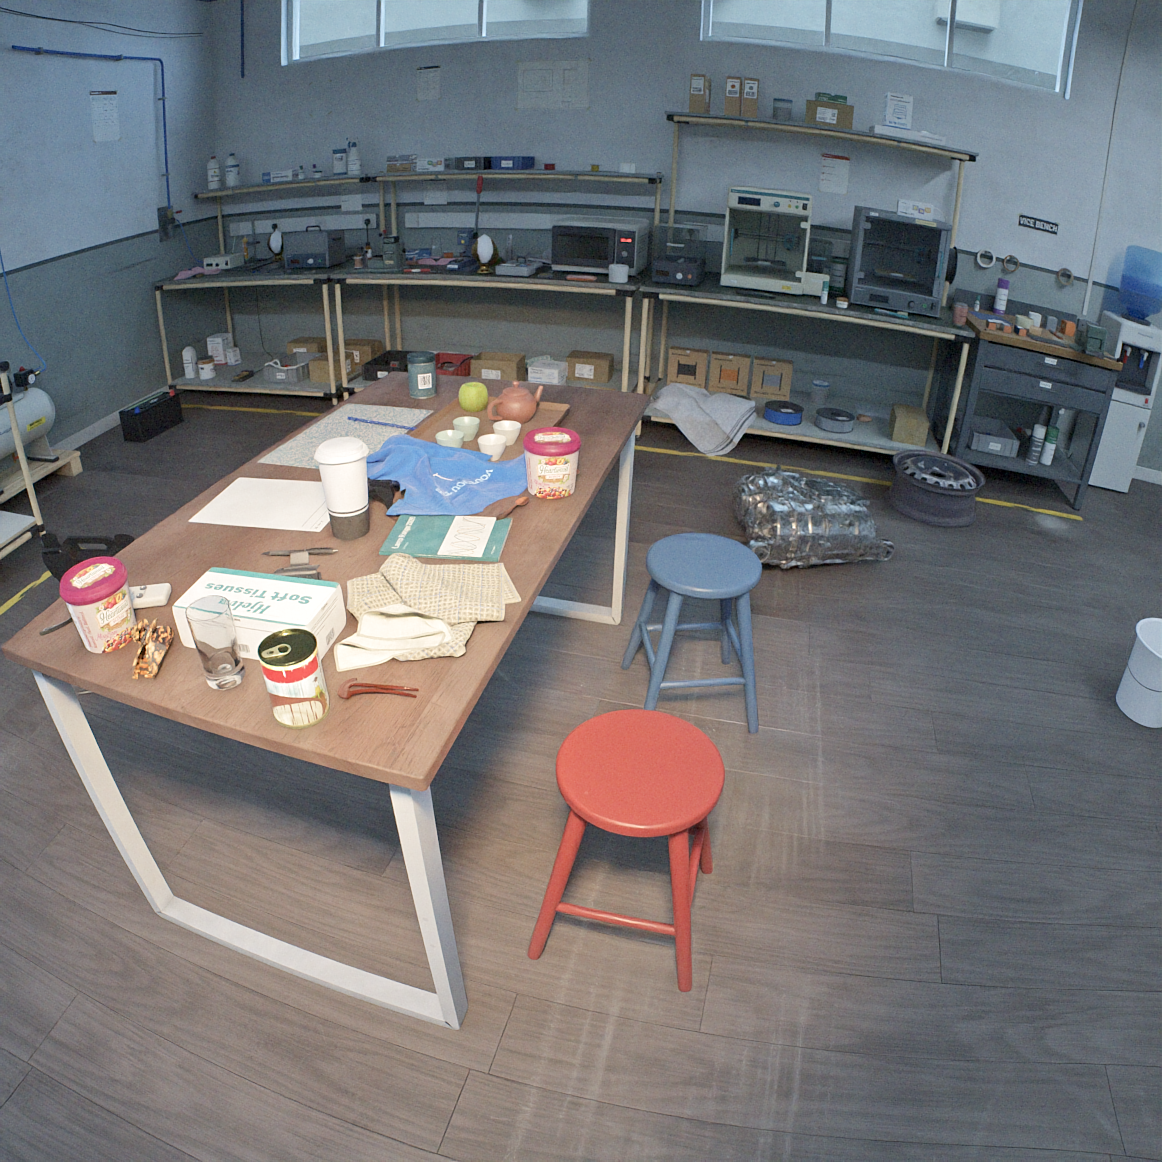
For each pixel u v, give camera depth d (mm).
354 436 1770
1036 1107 1078
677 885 1266
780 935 1479
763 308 3353
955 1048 1215
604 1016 1316
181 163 3953
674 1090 1182
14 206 2858
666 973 1402
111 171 3416
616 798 1228
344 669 1020
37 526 2600
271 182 3965
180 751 1843
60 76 2862
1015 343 3102
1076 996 1276
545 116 3763
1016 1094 1108
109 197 3469
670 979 1390
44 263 3159
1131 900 1473
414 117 3899
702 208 3851
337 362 4189
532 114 3770
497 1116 1125
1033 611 2591
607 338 4357
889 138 3162
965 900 1532
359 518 1322
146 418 3731
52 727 1857
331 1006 1287
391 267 3739
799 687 2196
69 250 3305
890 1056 1220
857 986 1362
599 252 3889
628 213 3956
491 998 1338
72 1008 1165
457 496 1494
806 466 3650
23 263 3021
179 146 3882
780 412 3645
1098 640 2435
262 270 4011
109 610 989
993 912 1496
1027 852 1639
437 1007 1284
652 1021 1308
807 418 3789
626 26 3405
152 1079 1079
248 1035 1202
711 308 4126
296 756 901
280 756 1865
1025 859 1621
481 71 3687
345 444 1271
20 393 3002
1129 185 3122
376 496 1460
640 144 3742
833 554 2706
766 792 1838
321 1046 1208
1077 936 1409
